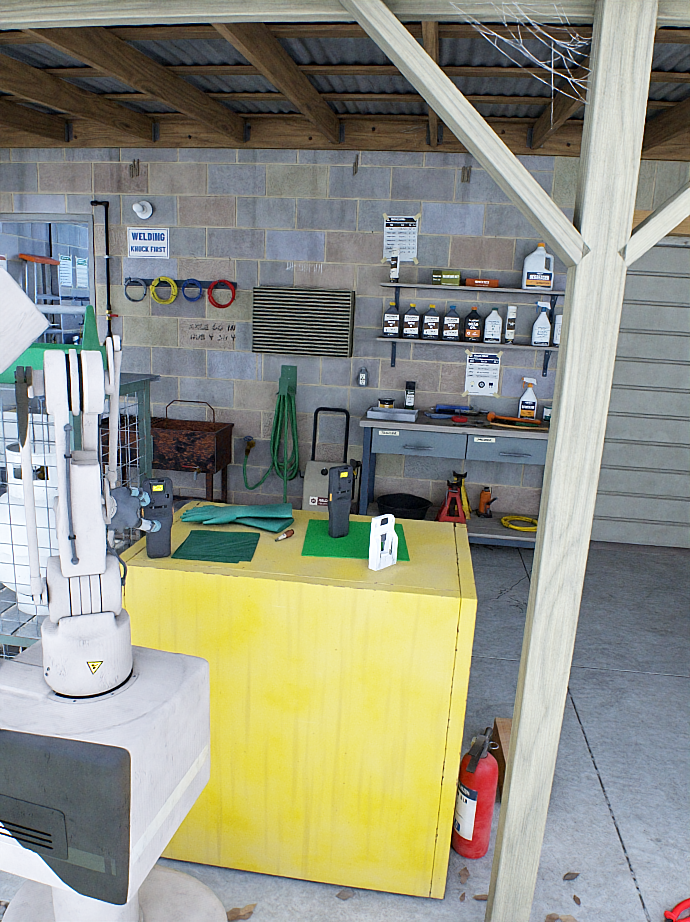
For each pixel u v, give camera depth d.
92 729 1.023
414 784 1.599
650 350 4.251
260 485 4.663
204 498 4.705
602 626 3.304
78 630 1.085
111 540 1.428
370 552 1.604
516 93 3.240
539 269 3.934
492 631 3.202
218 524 1.886
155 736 1.055
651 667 2.920
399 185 4.084
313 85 3.251
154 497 1.575
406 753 1.582
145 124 4.021
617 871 1.799
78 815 0.984
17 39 2.461
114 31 2.383
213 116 3.507
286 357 4.426
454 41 2.456
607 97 1.081
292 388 4.411
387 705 1.558
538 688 1.342
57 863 1.020
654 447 4.388
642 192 3.910
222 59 2.829
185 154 4.208
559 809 2.033
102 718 1.052
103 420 4.326
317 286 4.292
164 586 1.563
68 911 1.167
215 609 1.560
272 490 4.656
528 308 4.152
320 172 4.128
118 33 2.384
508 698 2.636
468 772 1.778
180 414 4.617
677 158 3.807
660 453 4.392
